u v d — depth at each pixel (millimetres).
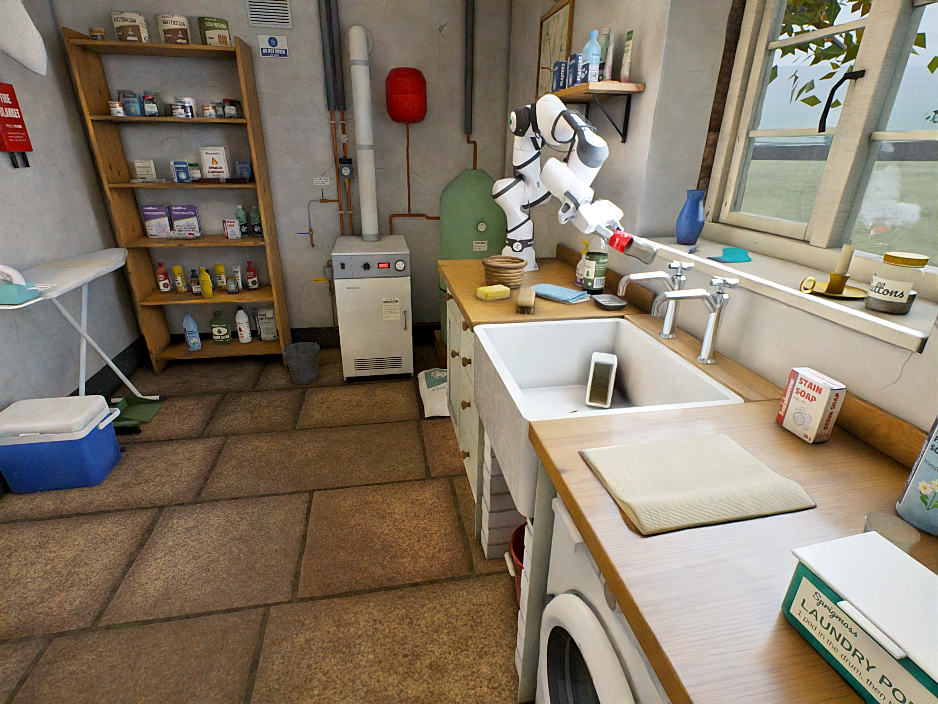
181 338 3433
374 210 3049
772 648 532
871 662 468
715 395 1142
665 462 837
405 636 1512
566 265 2277
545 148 2556
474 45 3045
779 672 507
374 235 3100
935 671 418
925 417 827
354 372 3071
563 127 1565
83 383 2402
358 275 2834
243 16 2775
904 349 854
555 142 1651
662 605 580
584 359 1611
